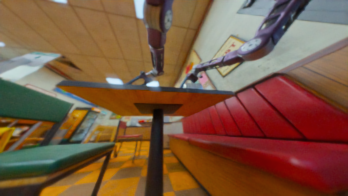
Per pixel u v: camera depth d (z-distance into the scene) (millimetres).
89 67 2831
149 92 299
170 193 571
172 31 1878
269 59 606
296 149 243
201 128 1226
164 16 248
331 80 384
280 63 550
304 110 388
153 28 285
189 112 655
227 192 362
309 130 368
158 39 310
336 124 315
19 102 369
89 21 1668
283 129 443
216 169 433
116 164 1120
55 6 1458
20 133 2009
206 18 1527
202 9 1550
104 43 2086
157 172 315
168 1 230
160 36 302
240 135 662
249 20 768
